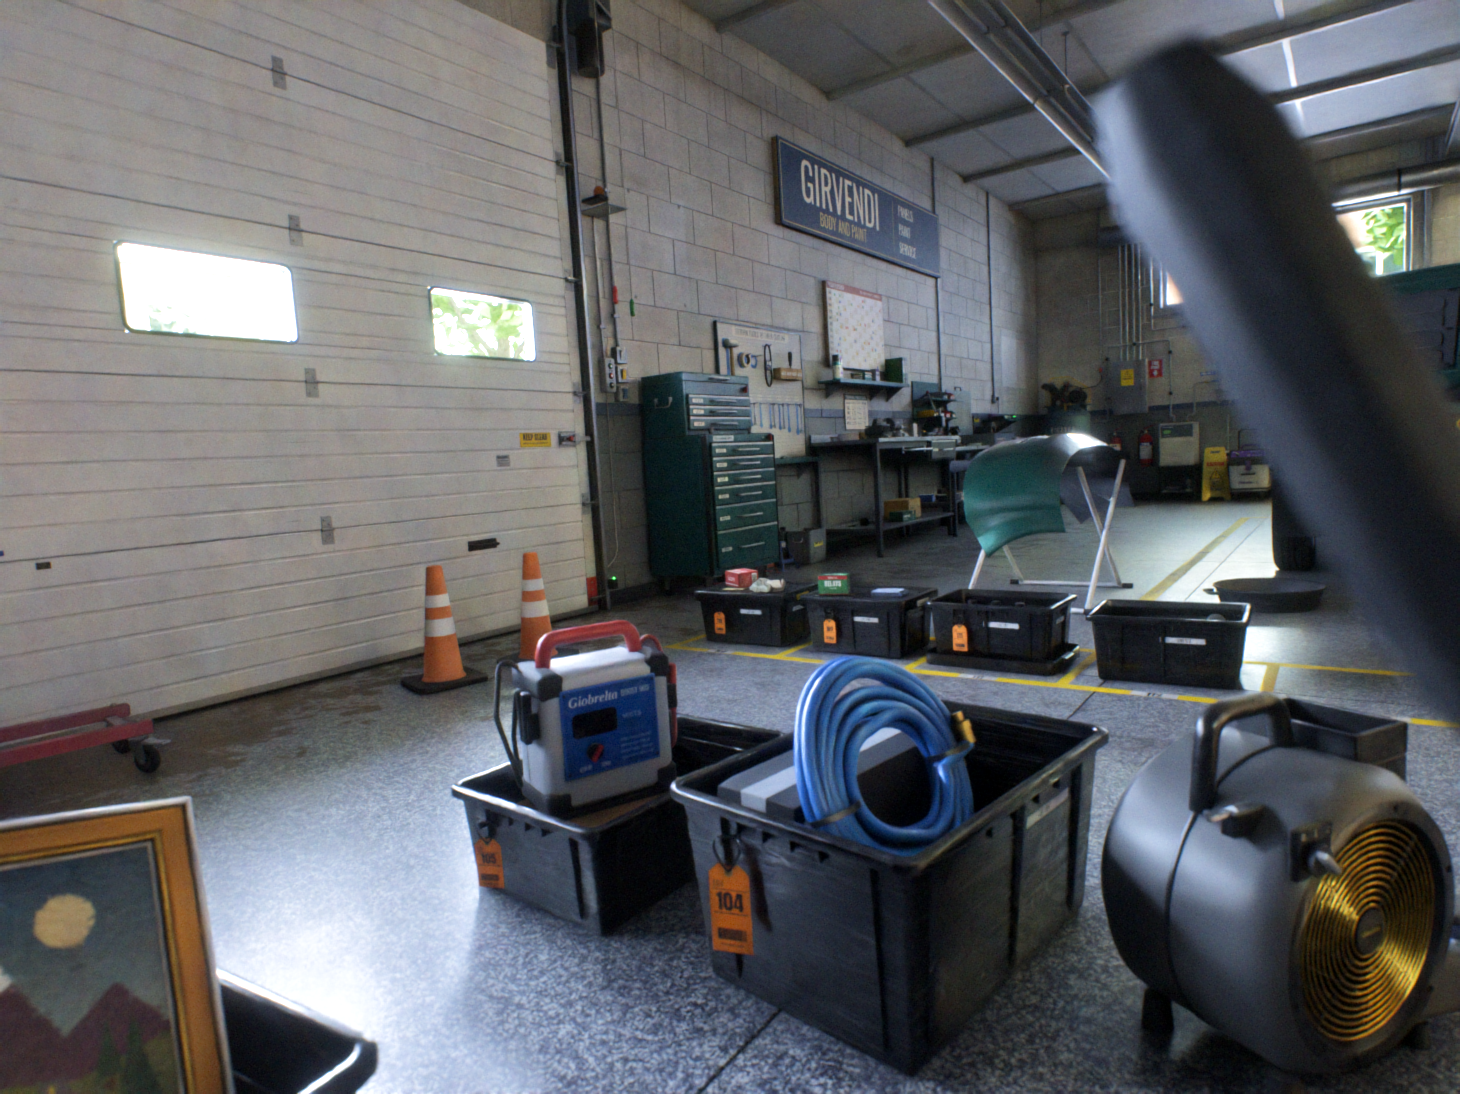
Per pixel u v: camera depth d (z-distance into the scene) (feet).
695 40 18.249
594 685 5.306
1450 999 3.562
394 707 9.962
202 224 10.351
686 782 4.296
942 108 24.294
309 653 11.458
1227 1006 3.190
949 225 29.588
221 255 10.489
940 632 10.389
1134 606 9.891
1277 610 12.070
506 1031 4.023
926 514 25.128
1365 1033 3.286
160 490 10.024
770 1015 4.021
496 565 13.927
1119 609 9.979
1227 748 3.586
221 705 10.543
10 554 8.903
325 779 7.650
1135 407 35.283
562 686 5.204
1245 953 3.078
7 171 8.857
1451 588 0.427
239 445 10.714
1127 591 14.559
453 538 13.276
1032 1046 3.706
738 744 6.242
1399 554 0.437
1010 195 33.162
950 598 10.870
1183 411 34.665
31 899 2.387
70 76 9.281
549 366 14.802
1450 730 7.150
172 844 2.672
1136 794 3.630
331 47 11.627
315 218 11.469
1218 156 0.458
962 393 30.345
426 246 12.834
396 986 4.437
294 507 11.288
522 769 5.799
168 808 2.724
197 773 8.032
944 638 10.372
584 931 4.855
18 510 8.953
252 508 10.847
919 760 4.676
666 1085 3.608
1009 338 34.742
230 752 8.620
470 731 8.831
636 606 16.171
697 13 18.298
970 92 23.318
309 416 11.426
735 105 19.434
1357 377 0.436
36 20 9.040
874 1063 3.662
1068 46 20.961
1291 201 0.449
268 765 8.138
